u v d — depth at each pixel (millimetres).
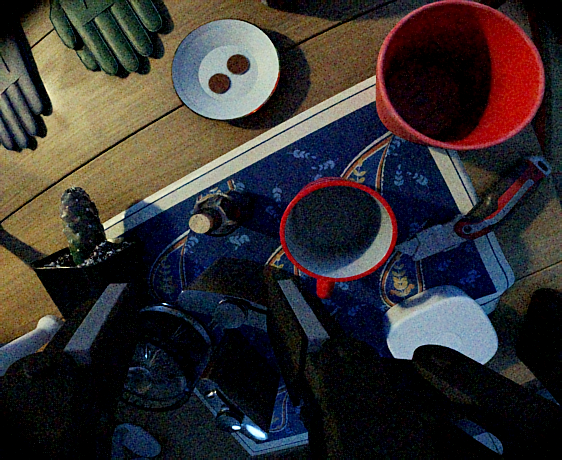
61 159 319
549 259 288
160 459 428
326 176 293
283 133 287
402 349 291
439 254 300
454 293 282
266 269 307
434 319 279
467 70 231
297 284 302
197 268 333
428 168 280
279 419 376
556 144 357
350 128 279
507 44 179
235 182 304
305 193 206
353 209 294
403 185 287
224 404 260
